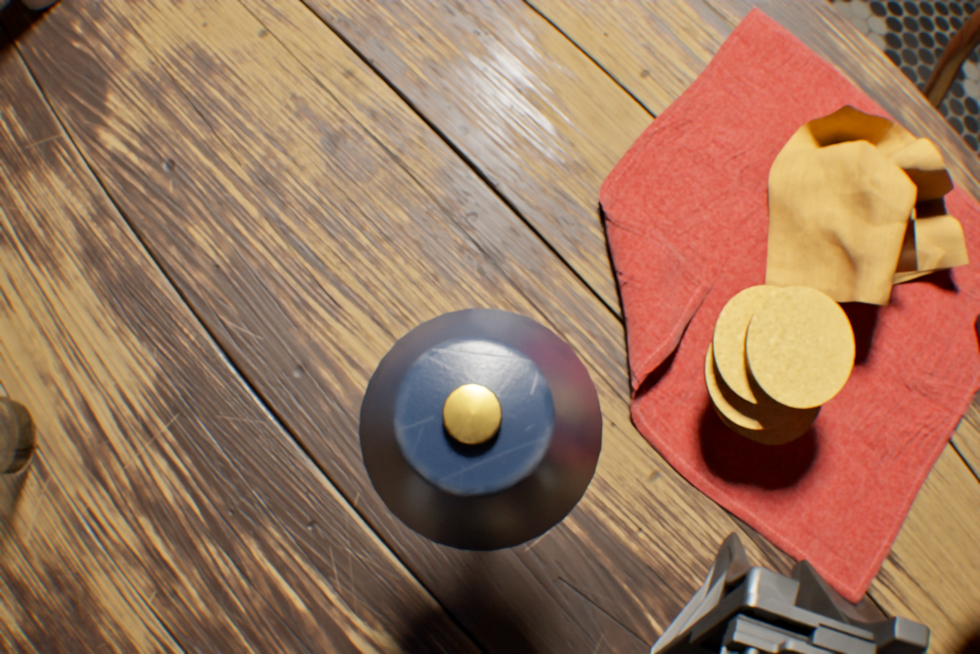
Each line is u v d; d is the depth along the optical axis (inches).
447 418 12.01
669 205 22.57
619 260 21.68
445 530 13.84
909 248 20.48
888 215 19.62
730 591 12.24
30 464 21.44
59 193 22.88
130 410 21.70
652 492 21.28
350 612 20.77
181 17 23.90
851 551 20.88
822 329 18.80
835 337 18.80
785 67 23.34
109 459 21.46
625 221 21.56
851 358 18.78
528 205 22.62
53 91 23.56
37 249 22.57
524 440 12.24
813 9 23.79
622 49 23.45
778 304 18.78
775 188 22.12
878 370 21.75
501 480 12.17
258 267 22.38
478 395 12.06
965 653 20.27
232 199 22.74
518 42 23.51
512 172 22.79
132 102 23.37
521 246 22.43
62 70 23.70
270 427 21.61
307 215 22.63
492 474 12.16
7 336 22.10
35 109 23.45
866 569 20.78
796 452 21.39
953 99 55.49
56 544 21.03
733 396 19.47
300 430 21.61
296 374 21.87
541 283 22.25
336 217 22.61
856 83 23.32
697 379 21.75
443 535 14.12
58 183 22.94
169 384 21.82
